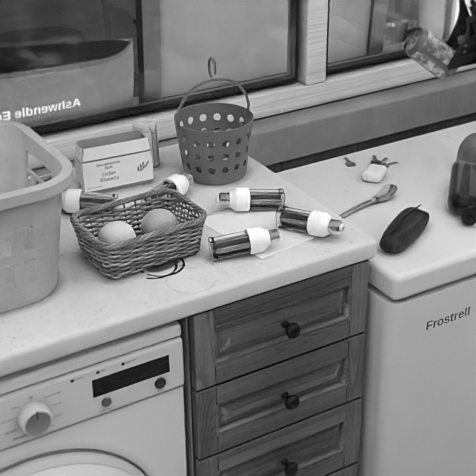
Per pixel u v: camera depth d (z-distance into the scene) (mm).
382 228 2019
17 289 1633
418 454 2104
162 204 1879
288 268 1768
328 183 2209
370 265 1910
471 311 2003
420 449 2101
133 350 1694
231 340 1781
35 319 1625
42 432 1628
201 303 1695
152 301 1669
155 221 1778
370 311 1949
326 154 2502
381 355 1957
